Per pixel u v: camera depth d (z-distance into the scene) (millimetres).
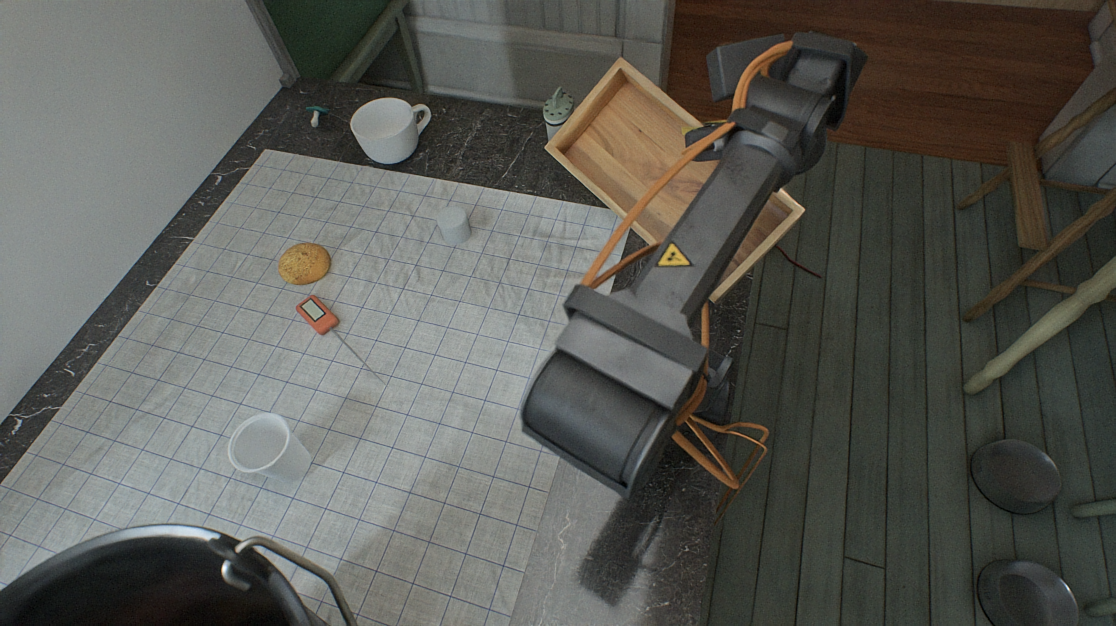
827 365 1572
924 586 1276
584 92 2120
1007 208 1812
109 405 789
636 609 613
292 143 1053
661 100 731
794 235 1815
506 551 653
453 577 642
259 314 853
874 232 1799
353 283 871
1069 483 1368
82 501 719
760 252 692
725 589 1301
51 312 819
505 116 1051
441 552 657
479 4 1977
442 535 667
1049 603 1237
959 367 1542
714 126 585
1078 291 1135
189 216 972
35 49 734
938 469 1406
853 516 1363
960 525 1336
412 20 2100
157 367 816
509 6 1950
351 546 667
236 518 694
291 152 1040
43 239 789
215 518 696
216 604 527
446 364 786
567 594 626
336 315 842
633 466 326
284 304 859
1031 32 2259
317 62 1683
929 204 1842
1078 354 1538
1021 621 1223
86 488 728
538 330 804
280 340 826
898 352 1578
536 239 891
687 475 684
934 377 1532
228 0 988
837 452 1445
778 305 1684
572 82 2100
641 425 325
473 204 940
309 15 1613
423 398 761
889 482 1399
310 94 1127
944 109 2066
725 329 785
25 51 724
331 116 1086
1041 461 1360
